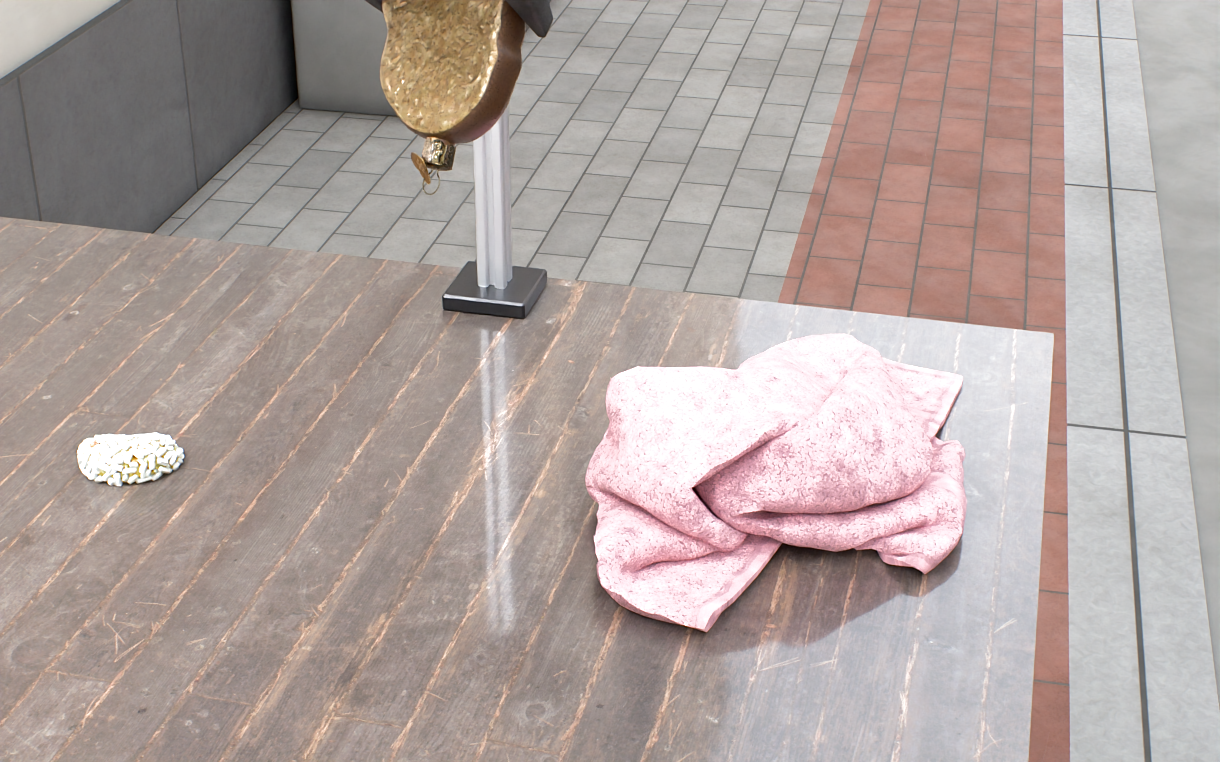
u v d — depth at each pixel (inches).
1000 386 46.19
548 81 167.02
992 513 40.97
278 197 142.86
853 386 40.21
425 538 39.98
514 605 37.79
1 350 47.67
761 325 49.14
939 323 49.29
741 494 38.56
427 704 34.94
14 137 115.53
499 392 45.80
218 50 144.83
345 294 50.70
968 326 49.14
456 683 35.51
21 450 43.20
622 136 154.84
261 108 154.75
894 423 39.94
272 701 35.00
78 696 35.11
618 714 34.70
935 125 157.49
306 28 156.55
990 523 40.61
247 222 138.56
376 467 42.59
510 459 42.94
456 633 36.93
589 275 130.57
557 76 168.24
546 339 48.36
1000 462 42.92
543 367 46.97
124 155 130.74
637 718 34.60
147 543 39.75
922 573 38.88
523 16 29.69
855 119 158.69
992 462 42.92
